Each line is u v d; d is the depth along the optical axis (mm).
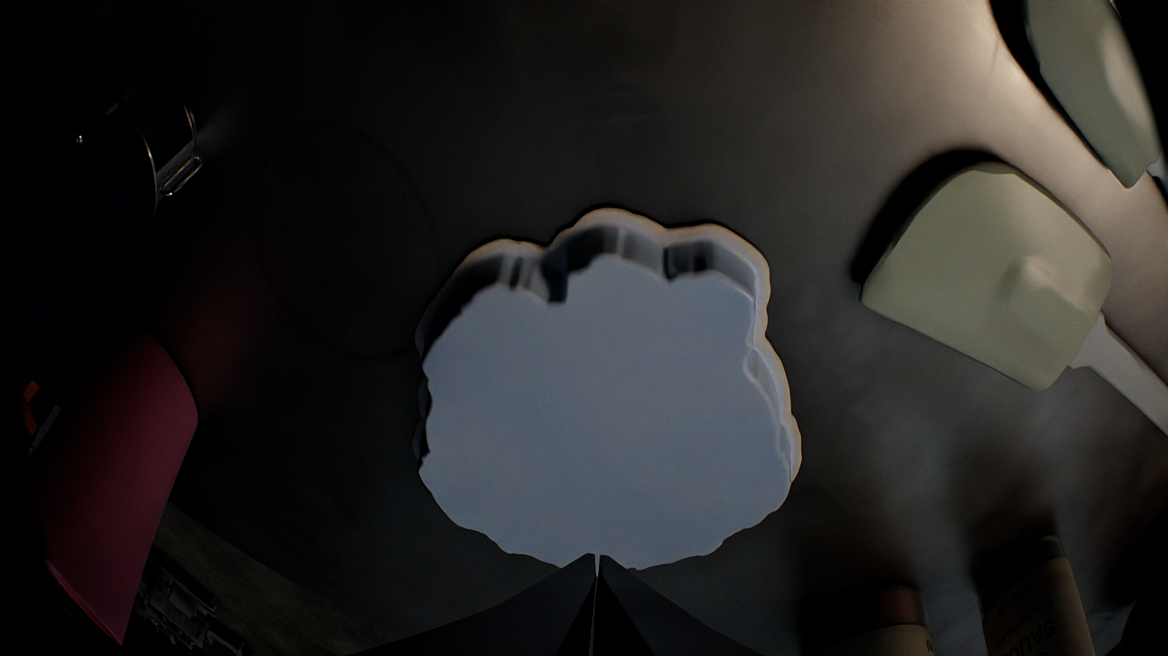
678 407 141
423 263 136
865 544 189
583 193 121
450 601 243
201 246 138
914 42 91
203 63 103
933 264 112
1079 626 145
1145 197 91
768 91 103
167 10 92
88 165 98
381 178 123
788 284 129
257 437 190
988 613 193
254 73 106
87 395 129
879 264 116
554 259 130
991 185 98
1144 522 184
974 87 92
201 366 171
